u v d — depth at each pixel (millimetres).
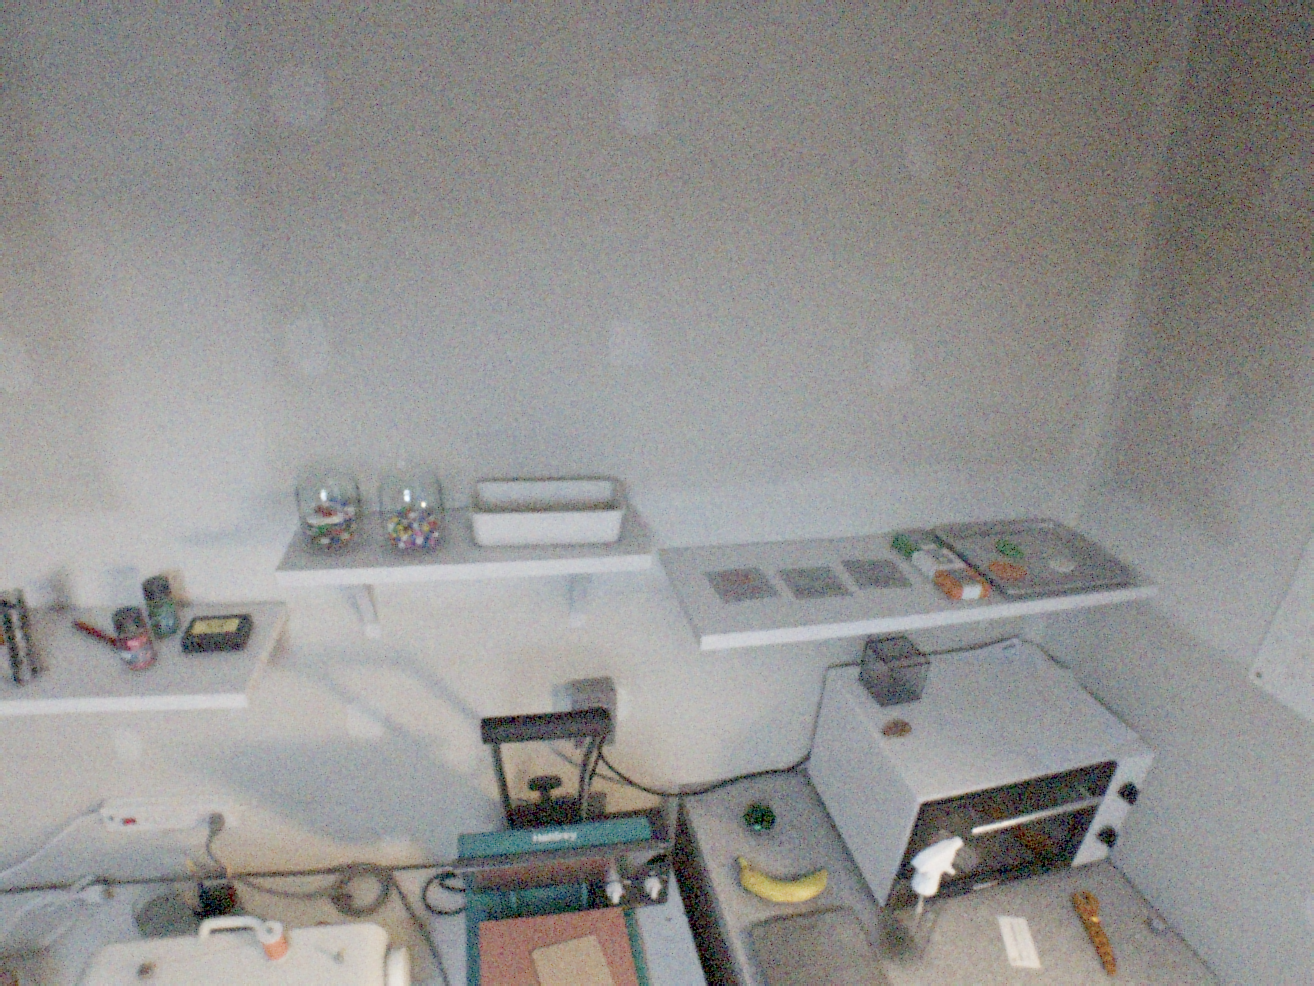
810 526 1129
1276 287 852
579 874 878
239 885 1142
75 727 1013
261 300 844
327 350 884
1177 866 1015
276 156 784
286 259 832
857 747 1107
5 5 666
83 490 882
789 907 1044
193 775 1090
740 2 816
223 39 722
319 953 779
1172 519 1036
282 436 914
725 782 1290
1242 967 909
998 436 1137
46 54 690
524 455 993
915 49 875
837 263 973
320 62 754
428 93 792
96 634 870
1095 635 1201
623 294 934
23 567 902
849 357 1031
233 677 830
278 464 927
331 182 809
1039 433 1153
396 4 746
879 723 1080
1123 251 1052
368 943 801
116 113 726
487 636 1093
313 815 1167
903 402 1077
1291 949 847
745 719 1262
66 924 1032
